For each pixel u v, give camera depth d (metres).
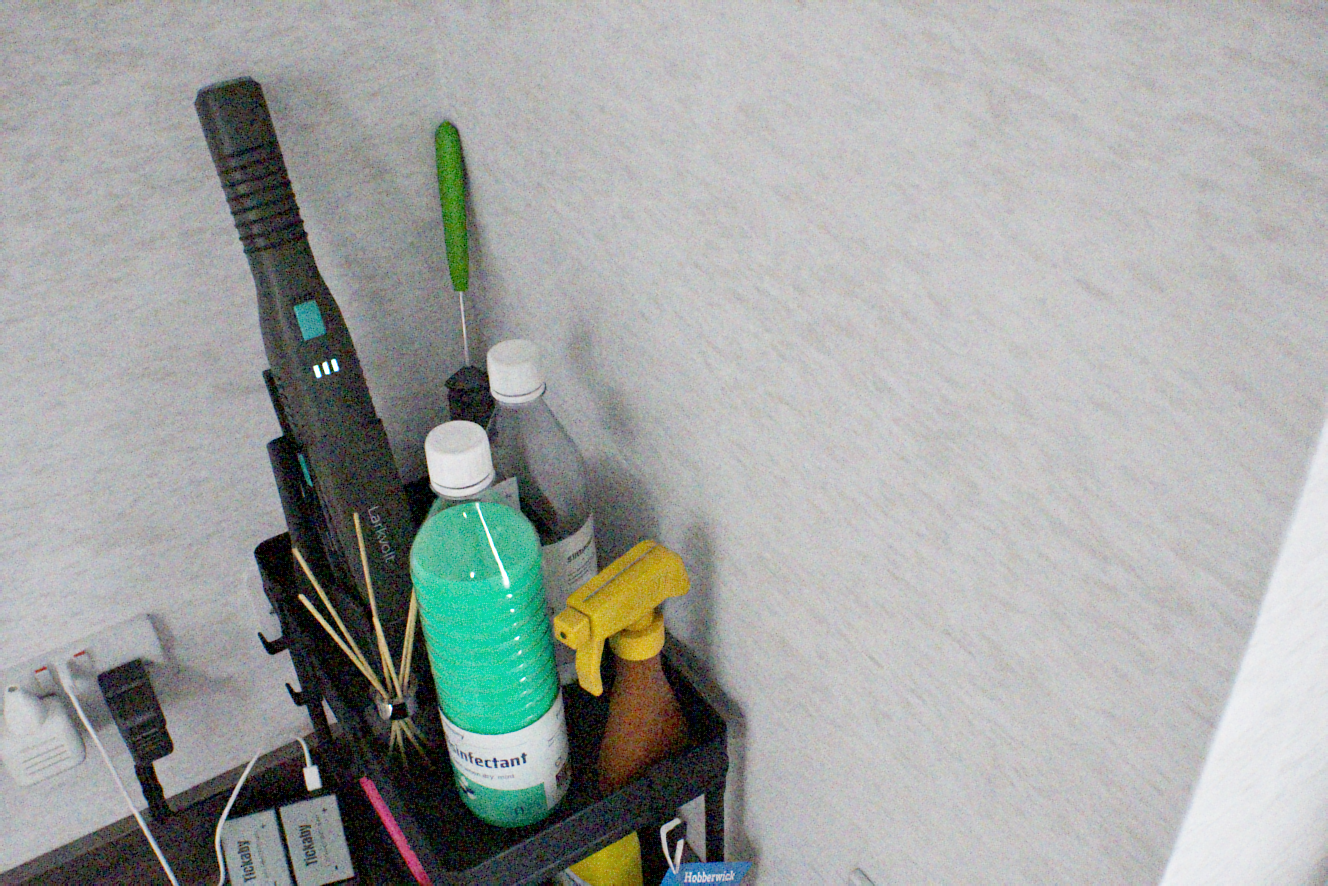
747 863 0.883
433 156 0.921
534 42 0.749
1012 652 0.562
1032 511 0.516
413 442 1.043
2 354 0.817
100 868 1.061
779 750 0.815
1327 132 0.344
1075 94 0.418
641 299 0.751
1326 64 0.337
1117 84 0.401
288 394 0.812
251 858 1.078
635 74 0.662
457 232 0.919
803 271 0.596
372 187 0.907
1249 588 0.429
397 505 0.844
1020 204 0.459
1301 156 0.354
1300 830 0.618
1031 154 0.445
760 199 0.605
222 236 0.863
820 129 0.545
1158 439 0.442
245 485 0.974
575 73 0.719
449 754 0.795
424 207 0.939
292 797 1.145
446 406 1.043
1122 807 0.532
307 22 0.820
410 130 0.901
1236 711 0.467
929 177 0.496
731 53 0.581
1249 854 0.585
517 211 0.864
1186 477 0.437
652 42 0.636
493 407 0.970
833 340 0.595
